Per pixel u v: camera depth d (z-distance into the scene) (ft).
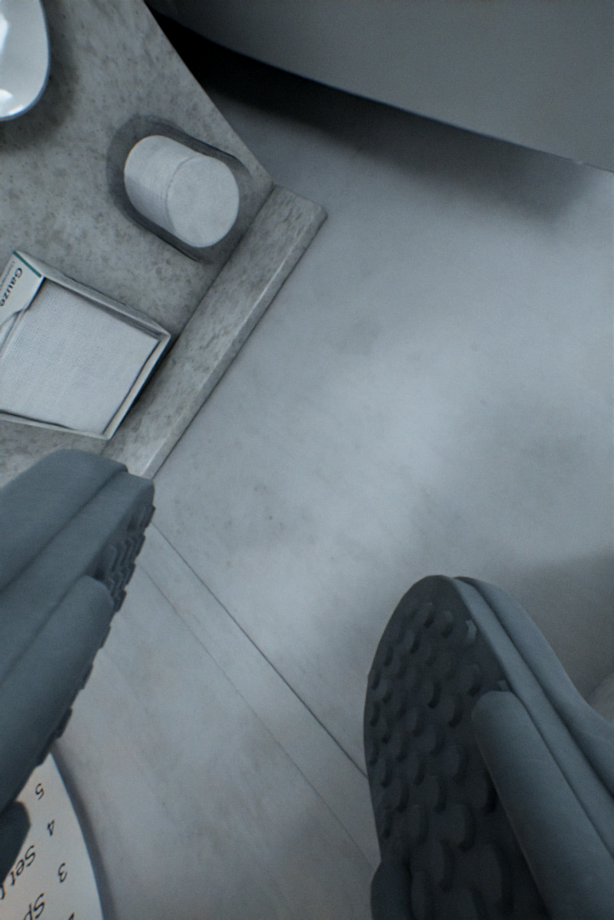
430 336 1.194
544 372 1.063
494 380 1.106
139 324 1.256
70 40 0.970
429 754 0.165
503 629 0.168
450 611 0.183
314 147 1.471
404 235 1.279
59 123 1.004
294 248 1.367
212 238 1.157
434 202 1.259
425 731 0.172
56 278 1.033
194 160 1.021
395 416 1.193
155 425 1.465
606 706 0.773
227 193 1.117
